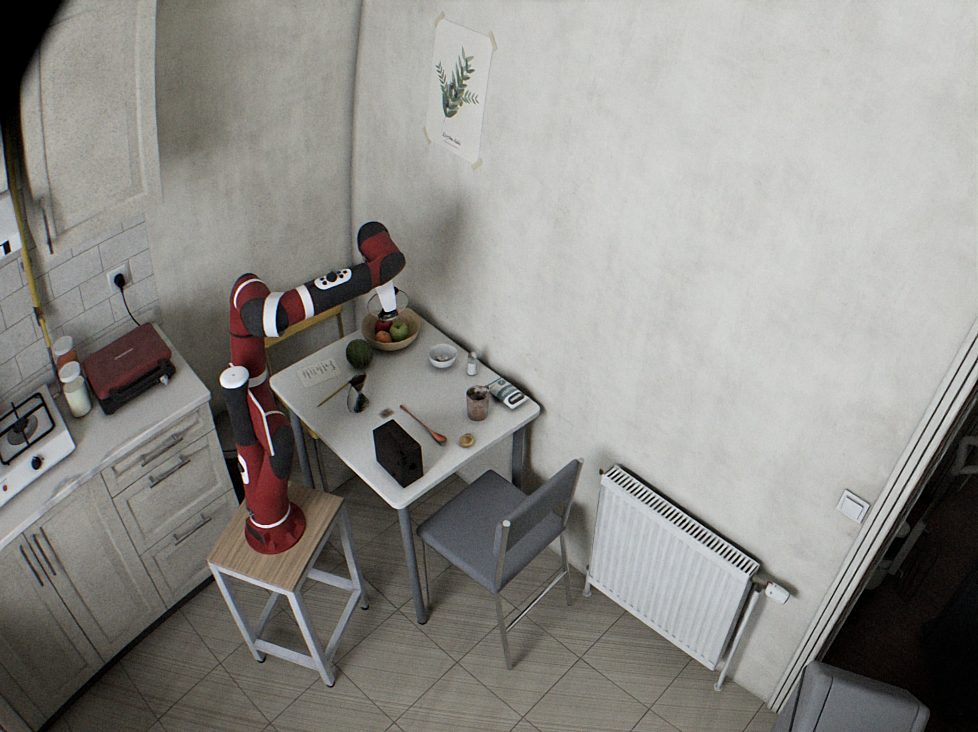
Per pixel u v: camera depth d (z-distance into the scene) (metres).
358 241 1.655
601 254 1.953
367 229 1.650
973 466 2.725
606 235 1.911
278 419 1.602
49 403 1.189
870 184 1.571
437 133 1.933
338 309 2.330
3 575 1.005
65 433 1.191
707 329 1.956
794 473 2.116
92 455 1.272
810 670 2.176
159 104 1.253
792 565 2.328
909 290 1.679
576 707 2.472
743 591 2.337
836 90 1.476
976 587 2.995
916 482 1.955
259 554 1.679
